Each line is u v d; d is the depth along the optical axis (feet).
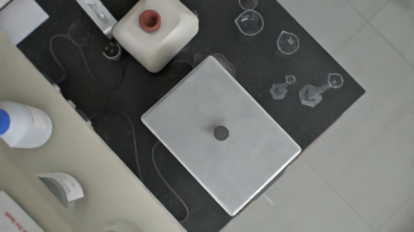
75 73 3.234
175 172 3.171
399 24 6.249
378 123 6.089
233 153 2.693
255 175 2.681
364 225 5.934
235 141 2.701
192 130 2.703
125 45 3.038
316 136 3.220
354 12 6.255
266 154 2.696
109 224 1.781
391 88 6.146
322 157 6.022
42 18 3.240
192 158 2.684
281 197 5.952
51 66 3.236
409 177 6.017
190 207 3.146
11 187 0.827
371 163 6.027
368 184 5.995
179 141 2.694
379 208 5.963
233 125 2.711
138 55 3.017
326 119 3.235
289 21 3.310
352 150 6.041
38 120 1.665
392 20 6.253
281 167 2.704
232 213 2.662
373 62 6.181
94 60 3.247
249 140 2.703
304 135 3.219
